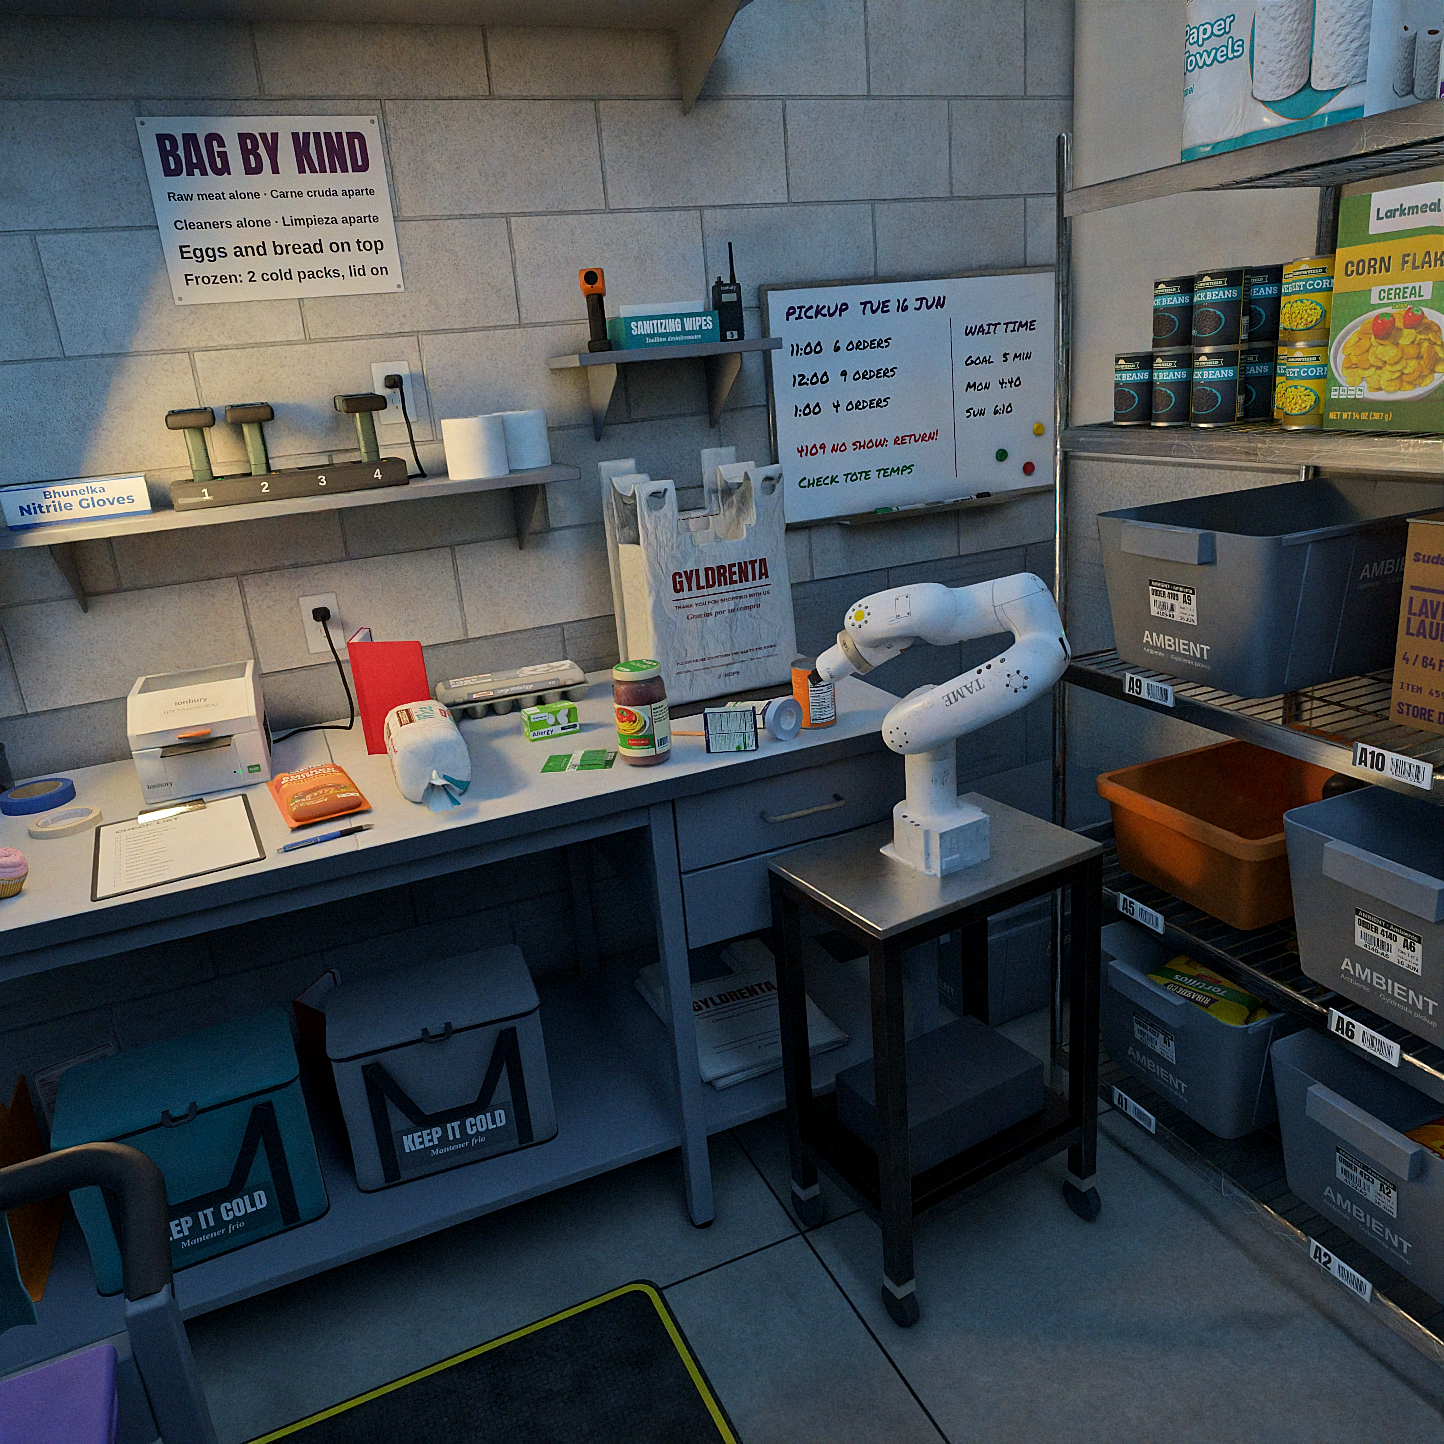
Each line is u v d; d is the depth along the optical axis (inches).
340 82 78.80
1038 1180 83.82
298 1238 73.77
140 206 76.02
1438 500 76.23
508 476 80.45
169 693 75.46
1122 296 100.79
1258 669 67.41
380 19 77.99
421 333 84.95
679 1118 79.92
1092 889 71.85
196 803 72.02
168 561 82.06
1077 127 101.83
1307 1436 63.09
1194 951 73.53
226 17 74.83
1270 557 64.24
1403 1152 61.96
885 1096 67.00
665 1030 93.16
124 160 75.03
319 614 85.20
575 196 86.85
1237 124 64.83
